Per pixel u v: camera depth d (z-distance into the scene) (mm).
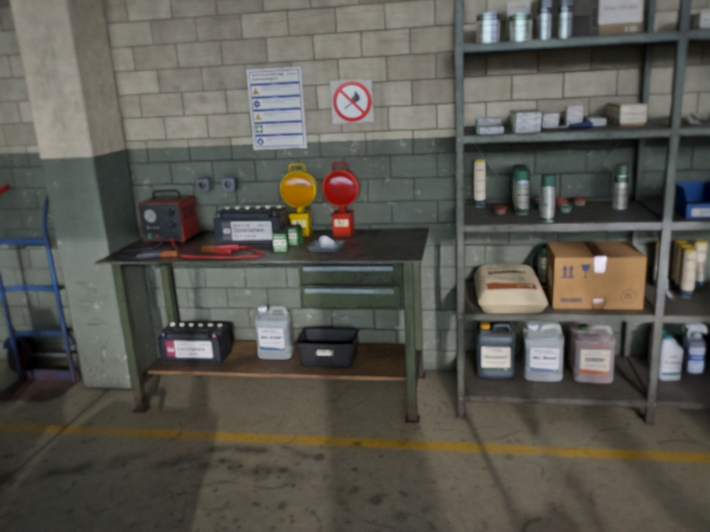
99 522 2511
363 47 3207
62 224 3378
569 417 3082
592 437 2906
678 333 3367
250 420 3213
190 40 3337
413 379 3054
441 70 3179
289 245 3195
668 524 2334
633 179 3181
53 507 2618
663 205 2712
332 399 3379
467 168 3297
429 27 3130
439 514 2452
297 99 3333
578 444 2858
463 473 2695
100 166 3312
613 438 2890
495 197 3317
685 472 2624
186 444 3028
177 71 3396
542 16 2910
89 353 3587
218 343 3400
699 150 3093
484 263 3428
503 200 3315
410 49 3174
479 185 3190
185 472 2808
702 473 2611
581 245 3097
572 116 2902
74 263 3435
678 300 3004
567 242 3164
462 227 2864
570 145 3183
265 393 3484
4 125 3649
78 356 3713
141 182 3614
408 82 3221
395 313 3594
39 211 3772
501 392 3112
